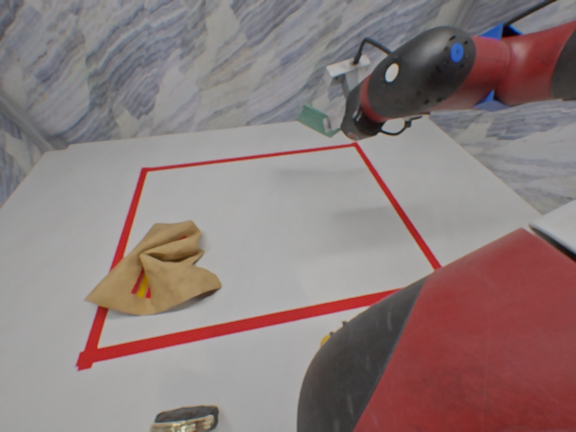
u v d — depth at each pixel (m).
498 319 0.064
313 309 0.475
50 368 0.414
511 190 0.692
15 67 0.651
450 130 0.871
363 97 0.340
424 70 0.246
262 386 0.395
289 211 0.646
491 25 0.682
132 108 0.798
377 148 0.834
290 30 0.700
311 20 0.690
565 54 0.226
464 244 0.573
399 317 0.094
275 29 0.691
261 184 0.717
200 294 0.497
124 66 0.695
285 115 0.932
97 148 0.845
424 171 0.751
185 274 0.463
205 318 0.466
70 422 0.368
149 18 0.619
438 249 0.564
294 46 0.737
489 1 0.678
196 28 0.654
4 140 0.702
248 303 0.484
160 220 0.628
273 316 0.467
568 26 0.232
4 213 0.648
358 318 0.124
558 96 0.246
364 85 0.336
